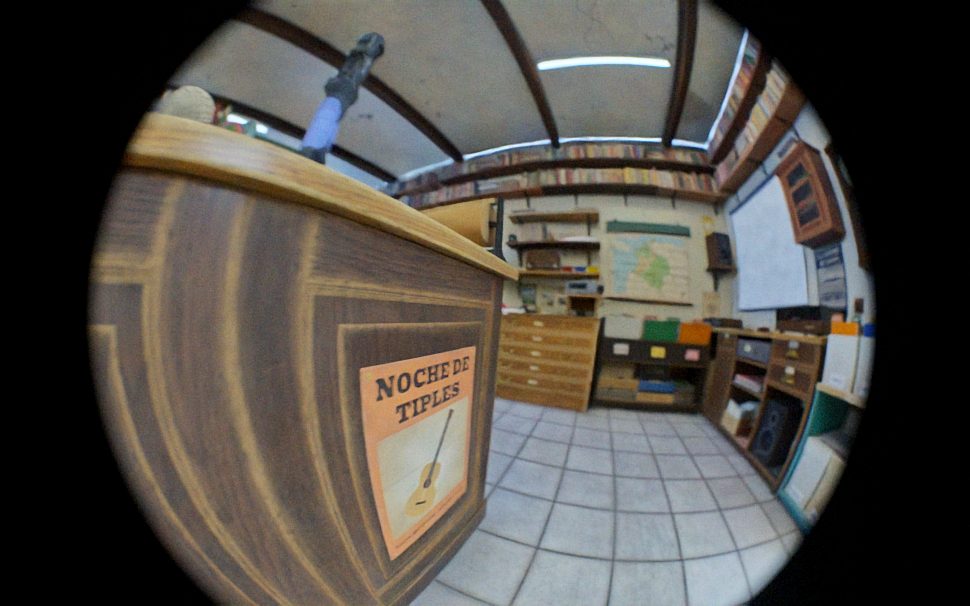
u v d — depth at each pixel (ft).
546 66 4.074
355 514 0.776
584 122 6.580
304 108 5.085
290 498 0.505
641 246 6.854
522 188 8.079
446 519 1.536
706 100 2.954
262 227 0.468
